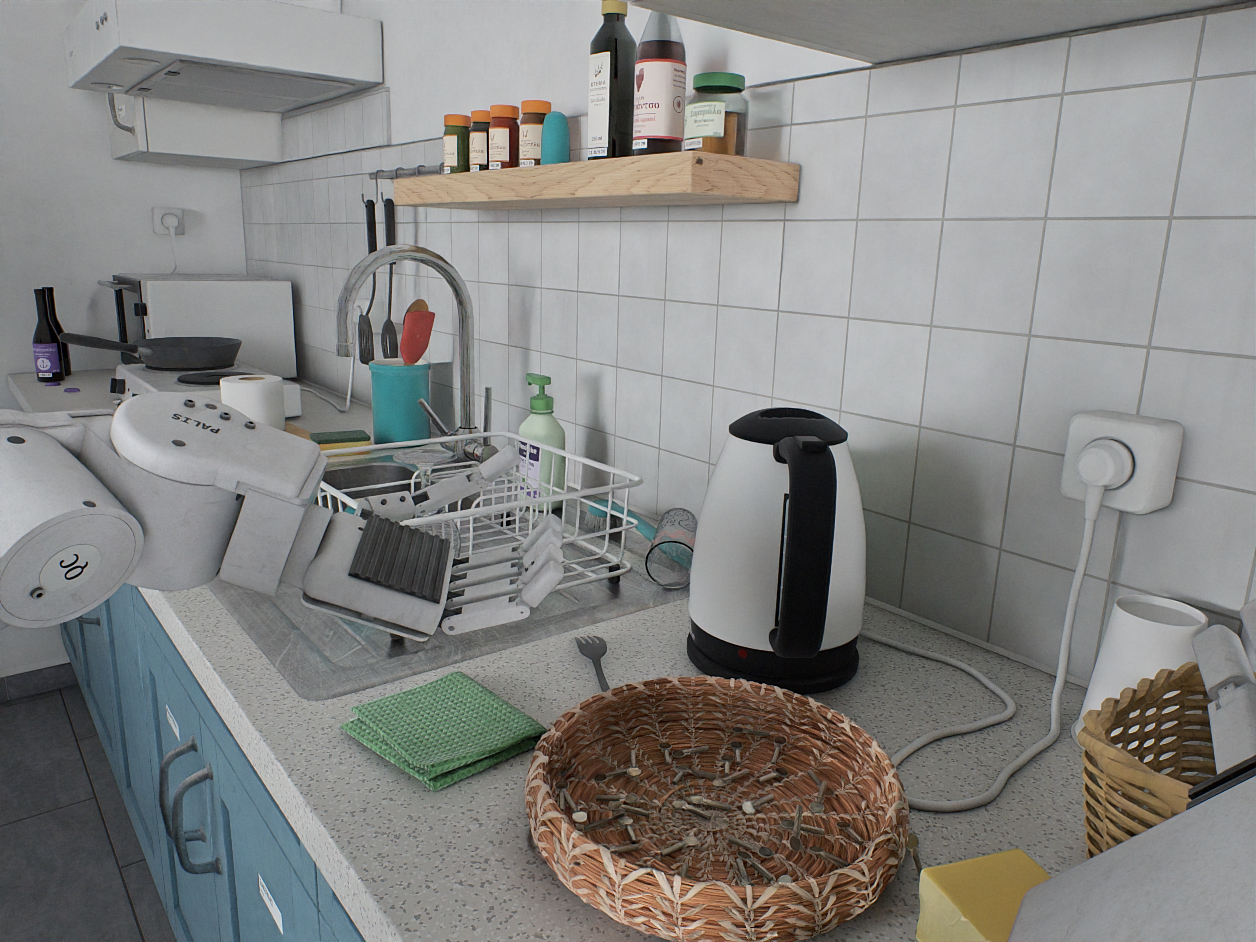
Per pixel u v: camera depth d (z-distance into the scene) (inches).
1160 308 27.73
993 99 31.08
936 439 34.54
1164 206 27.29
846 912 18.81
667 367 46.56
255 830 35.31
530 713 28.19
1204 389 27.05
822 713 24.92
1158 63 26.93
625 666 31.56
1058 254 29.99
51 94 88.52
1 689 96.25
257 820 34.82
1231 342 26.34
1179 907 5.44
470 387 54.17
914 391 35.04
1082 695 30.49
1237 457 26.59
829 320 37.88
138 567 20.32
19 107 87.18
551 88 52.14
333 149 78.16
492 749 25.15
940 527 34.89
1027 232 30.72
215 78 67.67
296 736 26.47
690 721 26.77
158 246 97.05
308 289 87.55
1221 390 26.70
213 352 76.06
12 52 85.98
